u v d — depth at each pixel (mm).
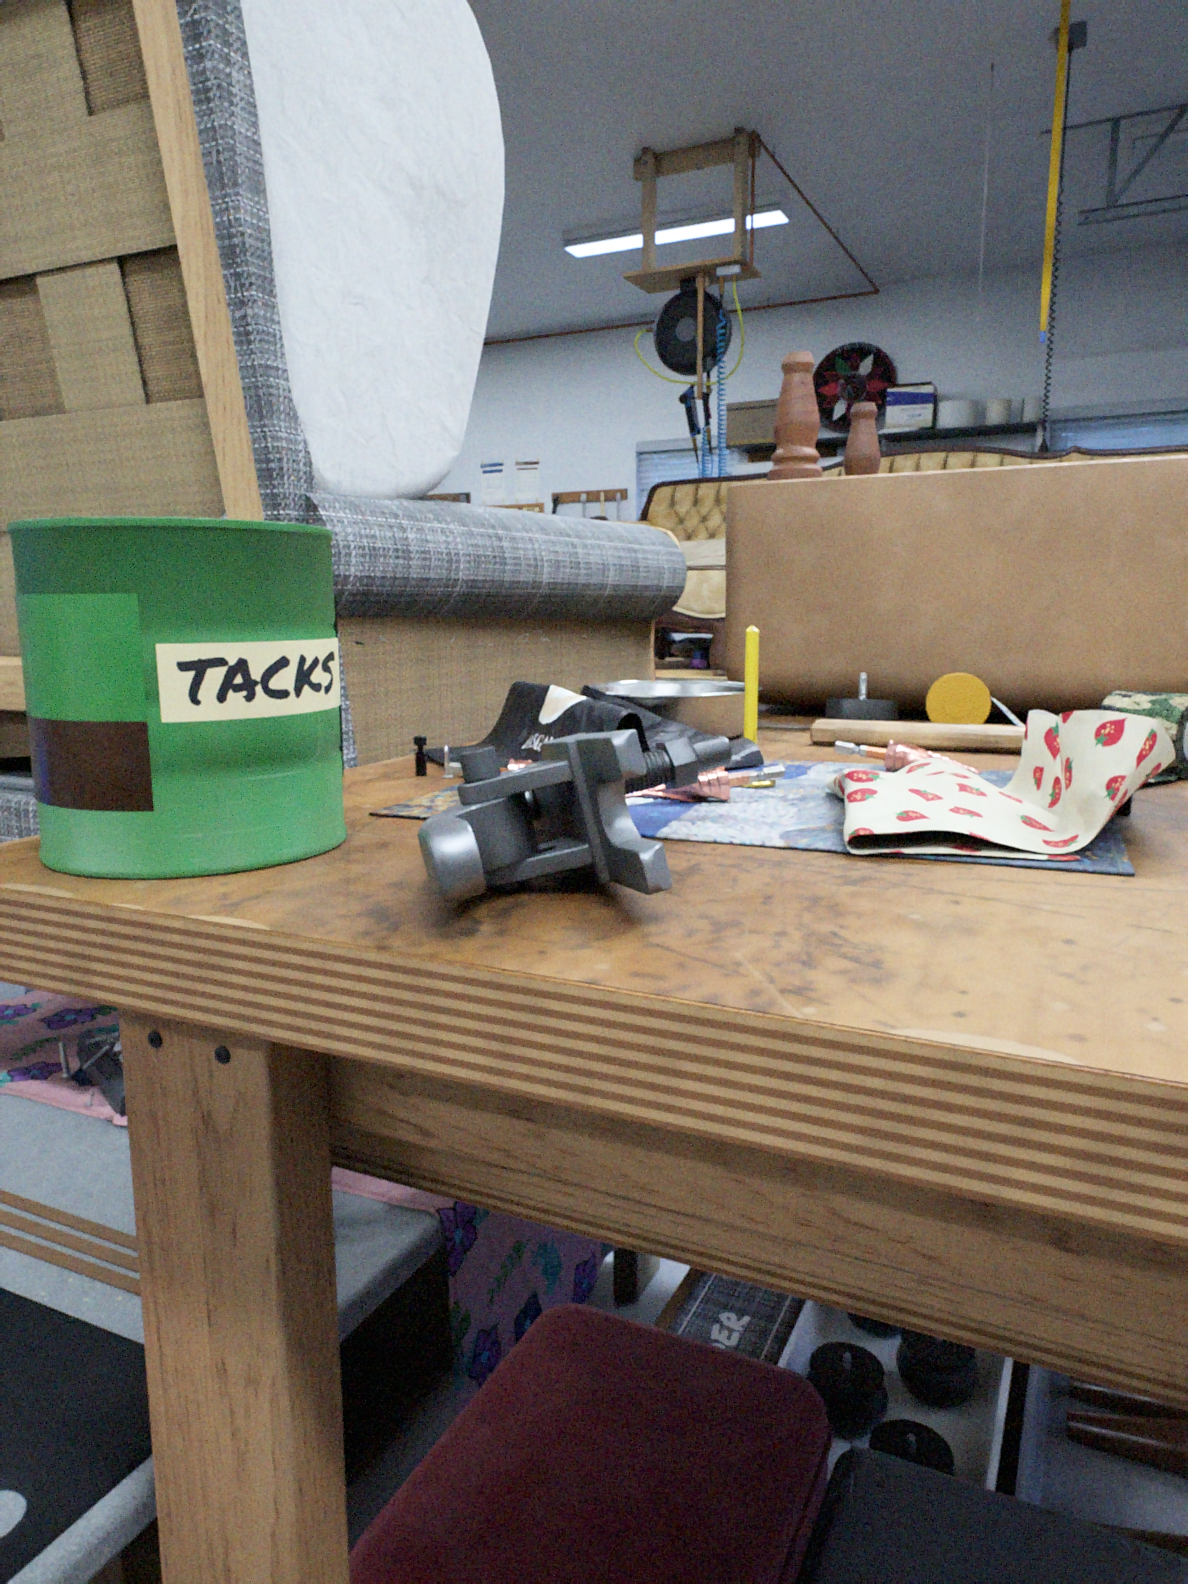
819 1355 1005
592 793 380
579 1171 432
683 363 4904
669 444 7717
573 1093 310
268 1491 488
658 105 4443
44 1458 662
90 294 810
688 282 4873
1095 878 417
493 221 904
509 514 1020
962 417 6599
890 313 6938
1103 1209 250
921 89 4330
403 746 900
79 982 400
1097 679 889
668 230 5654
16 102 784
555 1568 627
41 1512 624
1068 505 878
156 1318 505
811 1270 436
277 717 437
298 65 730
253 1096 454
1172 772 639
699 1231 456
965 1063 259
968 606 924
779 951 331
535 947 337
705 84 4269
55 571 409
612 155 4927
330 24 748
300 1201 473
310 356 762
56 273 818
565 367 7984
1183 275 6221
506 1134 446
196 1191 479
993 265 6578
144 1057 481
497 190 899
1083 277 6439
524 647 1071
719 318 4808
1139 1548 734
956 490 913
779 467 1010
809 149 4881
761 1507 676
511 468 8311
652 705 809
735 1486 687
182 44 682
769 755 761
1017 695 922
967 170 5138
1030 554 896
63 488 882
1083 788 457
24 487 901
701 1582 622
